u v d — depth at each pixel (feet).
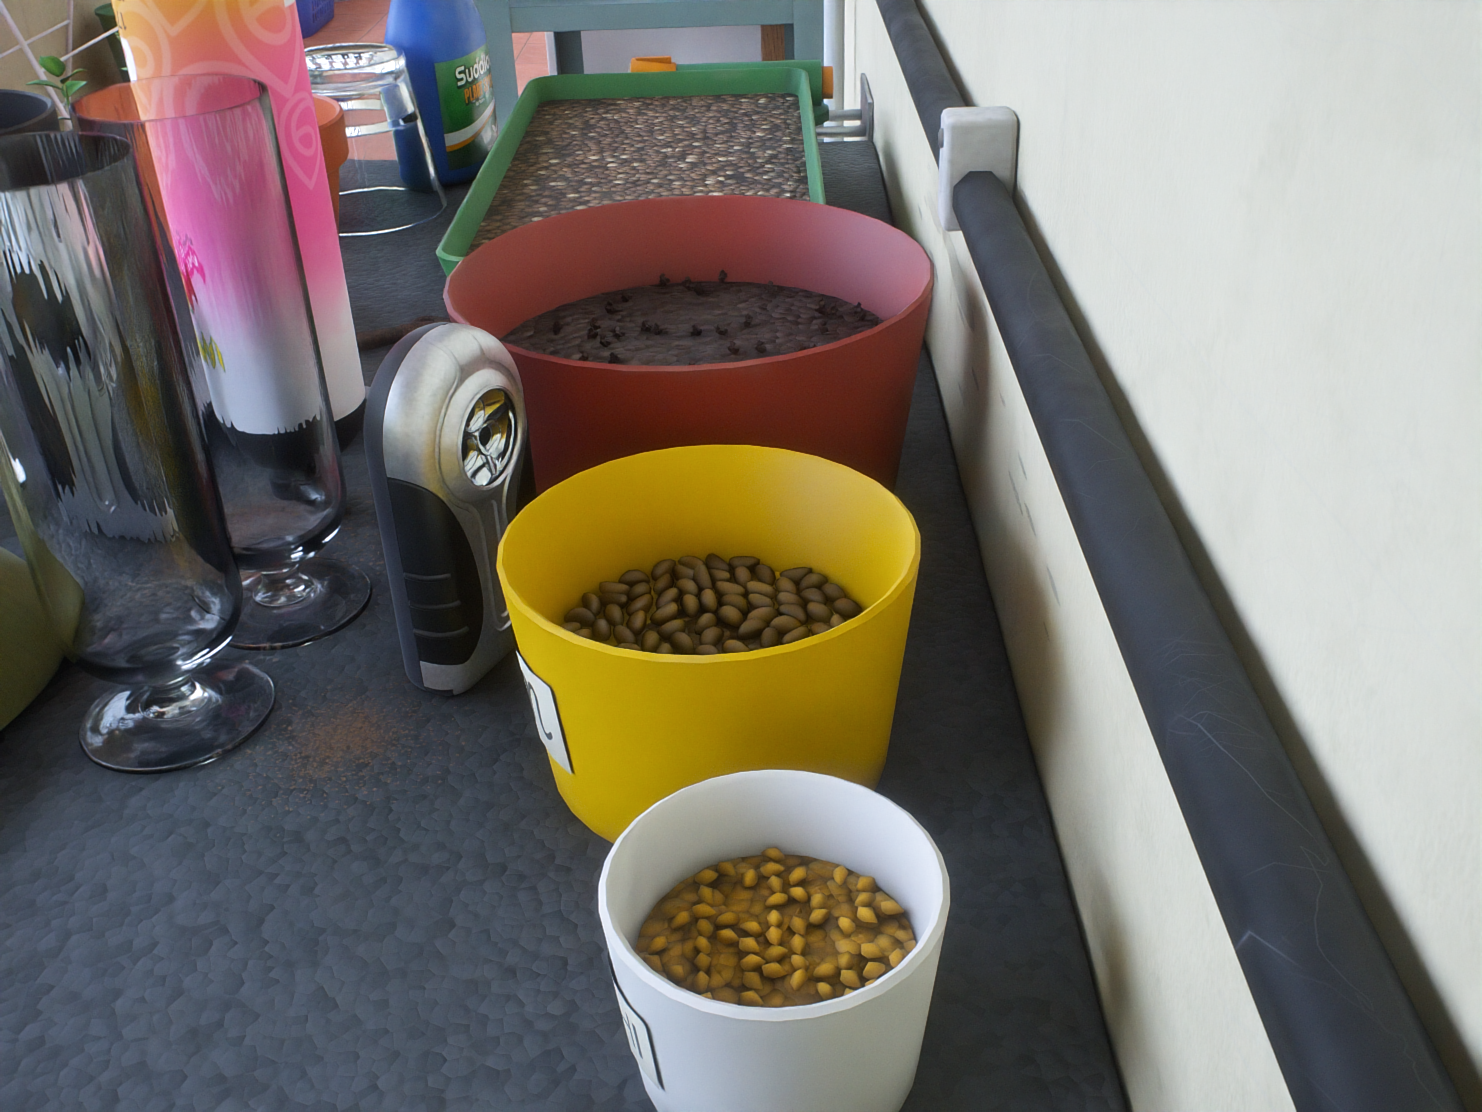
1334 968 0.536
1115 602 0.777
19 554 1.732
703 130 2.731
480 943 1.173
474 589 1.408
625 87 2.957
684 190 2.419
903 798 1.305
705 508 1.416
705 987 0.980
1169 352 0.882
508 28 4.889
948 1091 1.037
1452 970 0.534
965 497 1.787
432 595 1.371
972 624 1.538
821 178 2.300
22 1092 1.066
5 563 1.546
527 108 2.826
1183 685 0.691
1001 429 1.524
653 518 1.409
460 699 1.455
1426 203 0.538
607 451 1.516
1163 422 0.899
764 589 1.369
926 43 1.863
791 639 1.298
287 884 1.239
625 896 1.022
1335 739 0.637
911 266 1.731
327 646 1.544
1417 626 0.553
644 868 1.049
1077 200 1.130
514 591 1.187
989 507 1.621
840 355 1.486
